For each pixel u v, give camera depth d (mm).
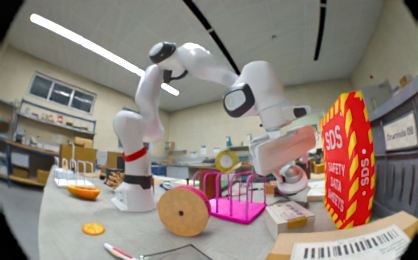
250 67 312
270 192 600
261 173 285
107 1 985
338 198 214
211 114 4778
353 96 174
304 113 260
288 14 1465
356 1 631
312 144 314
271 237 238
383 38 735
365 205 118
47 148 1485
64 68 1906
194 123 5043
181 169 4141
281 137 313
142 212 390
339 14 1078
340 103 204
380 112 155
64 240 88
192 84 3699
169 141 5465
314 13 1287
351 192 153
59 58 1531
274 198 546
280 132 3579
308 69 2799
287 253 92
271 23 1712
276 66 2860
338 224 176
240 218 347
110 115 3337
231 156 494
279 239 125
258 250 196
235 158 488
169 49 462
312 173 4891
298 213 245
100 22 1291
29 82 950
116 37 1735
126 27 1596
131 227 267
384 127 144
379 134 172
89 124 2703
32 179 835
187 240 250
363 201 124
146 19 1552
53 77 1642
